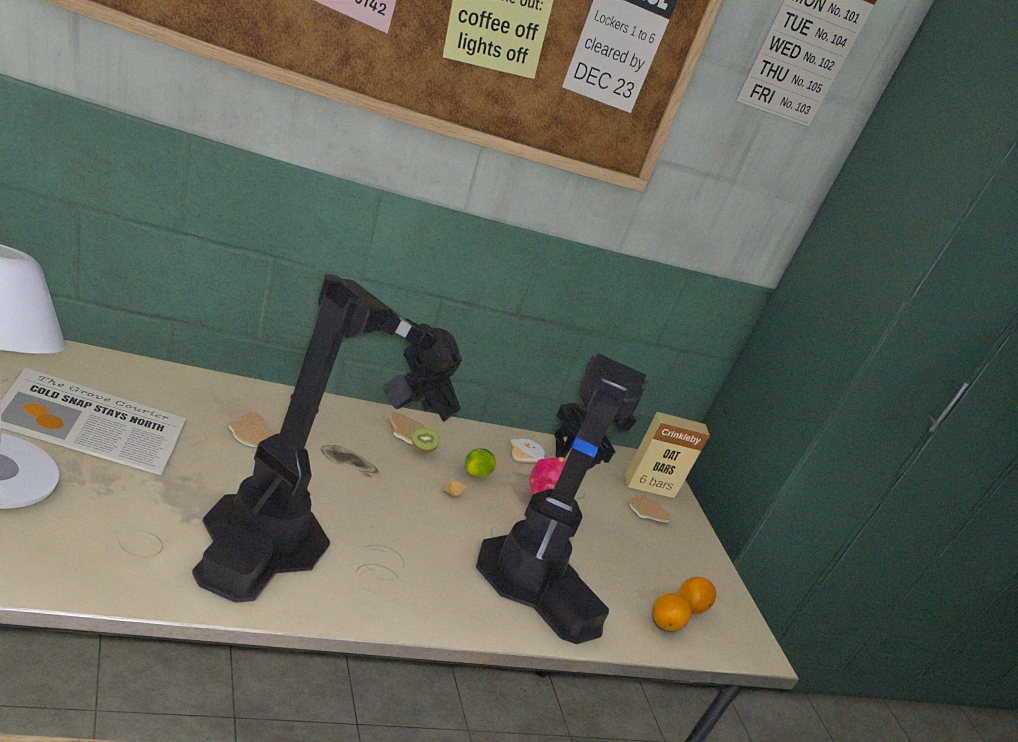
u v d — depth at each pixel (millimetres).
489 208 2388
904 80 2347
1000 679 3414
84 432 1817
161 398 1975
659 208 2475
